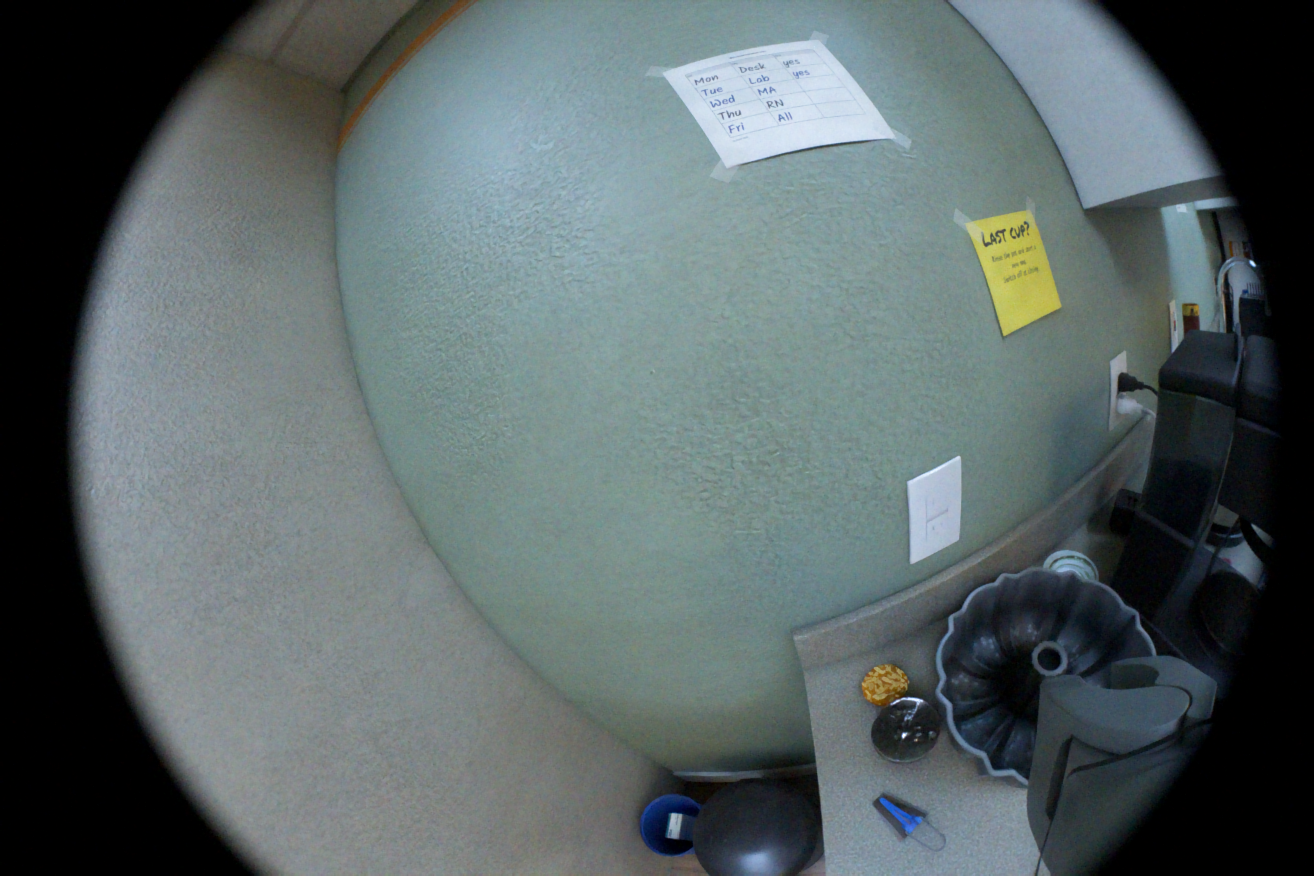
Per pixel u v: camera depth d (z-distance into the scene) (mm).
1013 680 113
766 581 311
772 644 343
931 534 257
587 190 221
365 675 193
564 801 312
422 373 311
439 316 283
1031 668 98
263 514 143
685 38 140
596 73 168
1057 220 111
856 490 265
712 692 402
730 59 147
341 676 159
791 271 220
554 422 295
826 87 143
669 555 319
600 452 296
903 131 144
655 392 270
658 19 128
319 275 254
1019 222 136
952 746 120
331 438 279
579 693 484
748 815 286
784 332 237
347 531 269
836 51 118
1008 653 160
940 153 141
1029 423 201
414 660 279
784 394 252
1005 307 175
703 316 245
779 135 176
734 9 111
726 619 338
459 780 199
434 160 217
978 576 246
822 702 268
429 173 224
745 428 267
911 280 199
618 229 231
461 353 292
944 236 175
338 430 295
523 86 176
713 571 317
